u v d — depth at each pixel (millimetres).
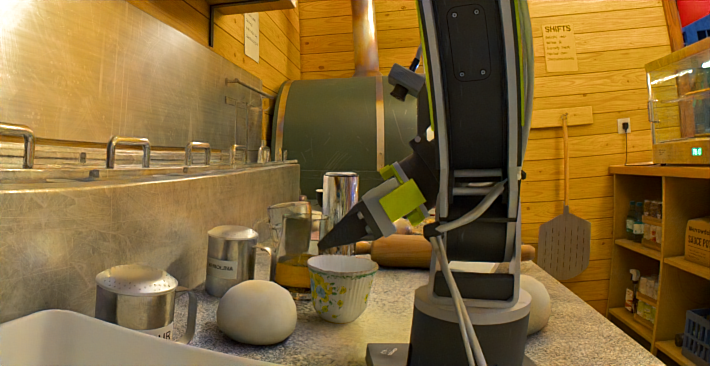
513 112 237
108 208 413
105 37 897
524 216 1849
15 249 307
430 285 256
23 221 318
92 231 389
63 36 785
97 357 261
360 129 1683
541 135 1900
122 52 947
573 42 1882
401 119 1611
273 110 2086
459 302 226
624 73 1664
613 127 1651
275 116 1916
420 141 368
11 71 671
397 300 466
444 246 276
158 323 312
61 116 763
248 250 535
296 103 1910
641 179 1466
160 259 493
